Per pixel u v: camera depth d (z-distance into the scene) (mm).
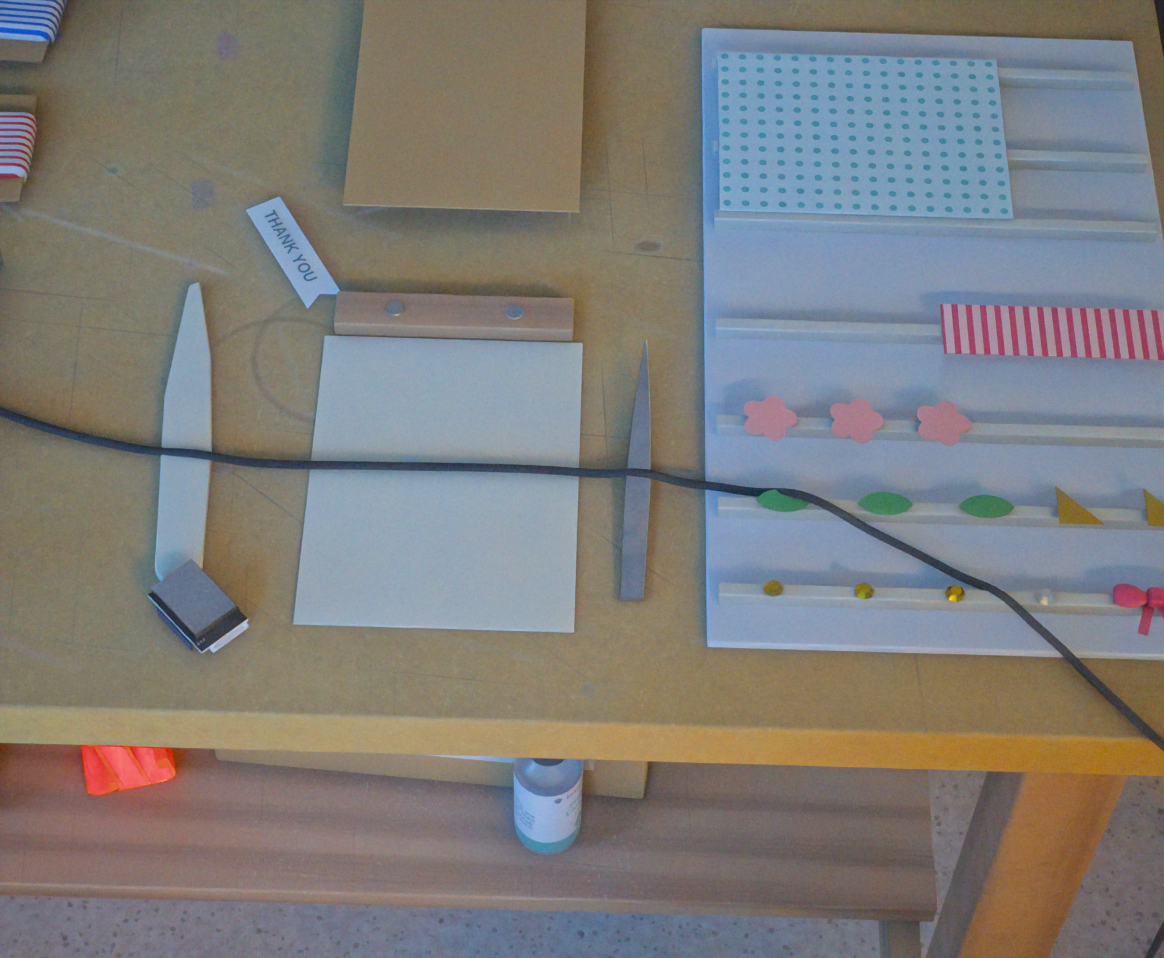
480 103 1040
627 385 966
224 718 876
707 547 917
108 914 1687
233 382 963
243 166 1031
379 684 882
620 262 1004
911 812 1505
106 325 978
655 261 1005
